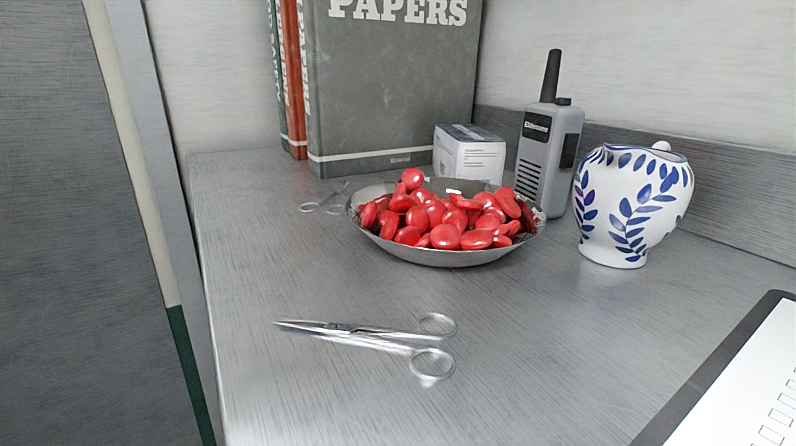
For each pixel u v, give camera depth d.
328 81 0.466
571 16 0.448
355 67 0.477
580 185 0.296
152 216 0.640
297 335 0.222
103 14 0.521
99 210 0.597
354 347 0.213
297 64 0.546
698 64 0.348
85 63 0.528
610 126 0.417
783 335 0.222
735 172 0.328
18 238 0.560
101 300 0.645
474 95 0.621
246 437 0.162
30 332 0.610
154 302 0.689
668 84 0.372
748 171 0.320
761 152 0.310
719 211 0.343
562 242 0.342
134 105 0.561
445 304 0.252
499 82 0.568
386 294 0.262
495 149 0.424
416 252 0.275
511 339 0.222
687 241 0.349
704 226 0.355
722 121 0.340
